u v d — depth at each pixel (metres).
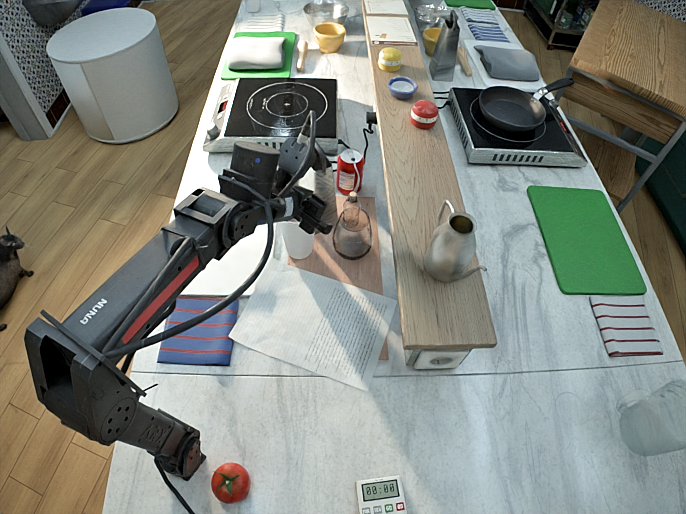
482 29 1.619
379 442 0.709
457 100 1.197
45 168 2.351
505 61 1.360
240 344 0.809
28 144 2.484
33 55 2.266
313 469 0.680
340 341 0.817
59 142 2.492
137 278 0.391
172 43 3.229
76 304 1.830
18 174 2.320
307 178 0.874
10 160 2.394
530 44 3.431
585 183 1.109
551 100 1.233
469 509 0.645
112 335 0.350
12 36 2.052
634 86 1.315
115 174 2.325
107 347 0.318
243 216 0.488
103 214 2.148
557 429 0.723
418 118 0.975
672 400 0.750
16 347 1.689
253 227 0.526
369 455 0.696
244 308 0.850
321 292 0.879
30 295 1.845
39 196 2.217
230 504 0.642
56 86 2.543
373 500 0.638
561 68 3.216
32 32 2.225
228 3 3.696
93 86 2.108
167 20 3.489
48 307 1.813
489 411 0.744
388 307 0.865
